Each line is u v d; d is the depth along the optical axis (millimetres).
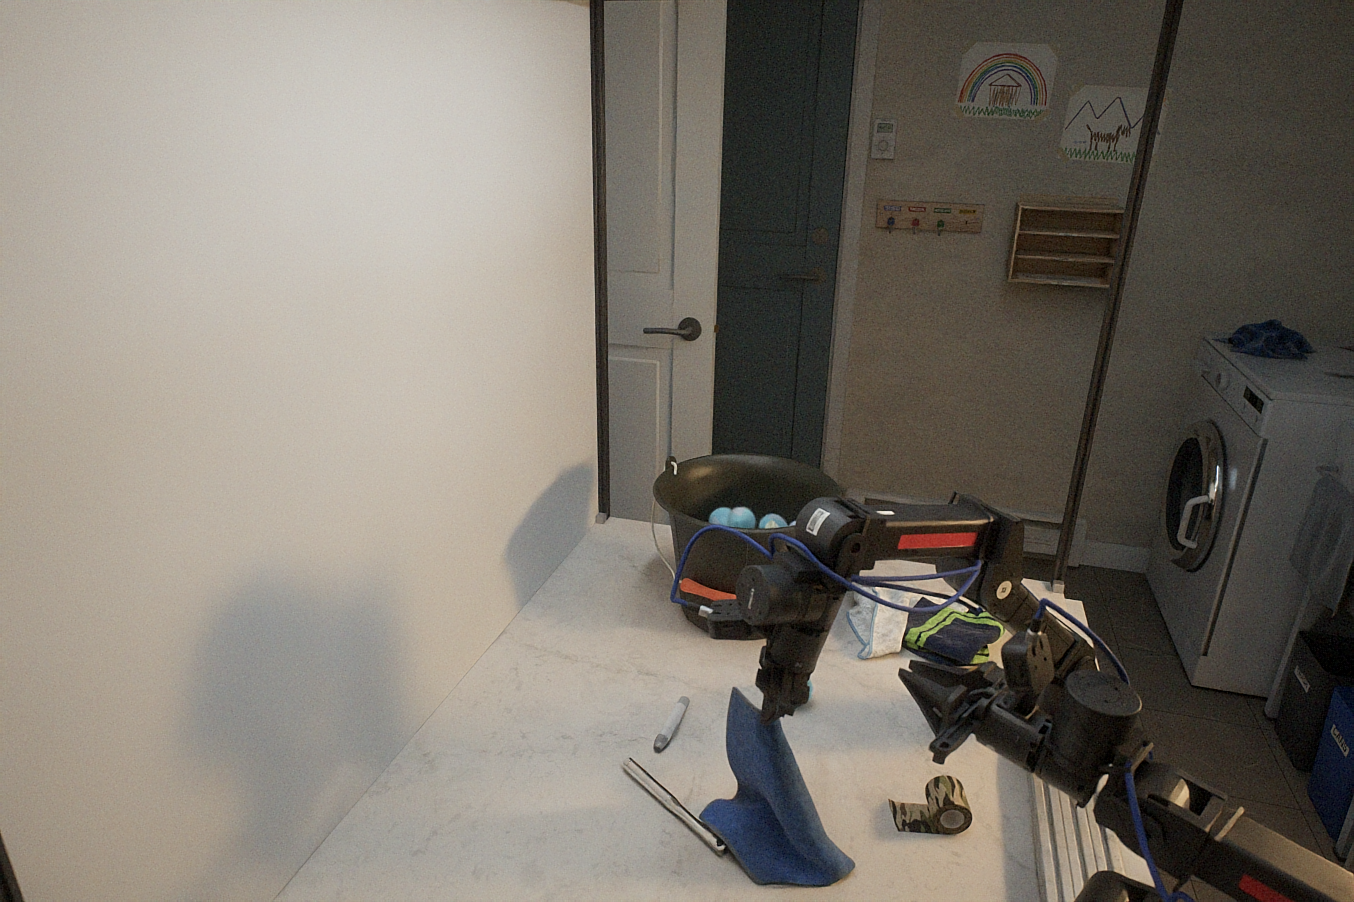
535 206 1427
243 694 909
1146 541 3103
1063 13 2621
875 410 3210
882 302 3066
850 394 3215
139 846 802
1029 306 2936
